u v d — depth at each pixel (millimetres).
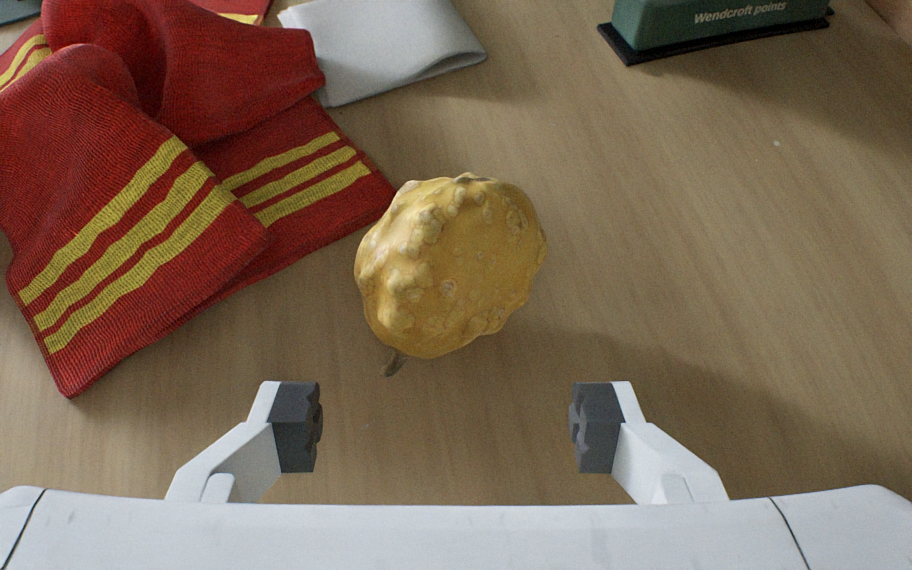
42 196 275
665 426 228
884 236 275
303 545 109
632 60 344
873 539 104
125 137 252
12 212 281
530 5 383
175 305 249
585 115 325
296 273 272
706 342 247
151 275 257
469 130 321
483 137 318
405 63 341
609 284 264
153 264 258
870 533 105
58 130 257
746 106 326
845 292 258
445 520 114
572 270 269
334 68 345
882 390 231
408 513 116
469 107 331
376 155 312
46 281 260
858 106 327
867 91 335
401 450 226
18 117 254
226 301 265
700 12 332
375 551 108
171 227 262
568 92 335
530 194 295
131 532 110
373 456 225
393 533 111
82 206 257
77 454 227
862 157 304
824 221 280
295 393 158
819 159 303
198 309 256
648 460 141
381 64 344
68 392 237
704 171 300
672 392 236
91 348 245
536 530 111
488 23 373
